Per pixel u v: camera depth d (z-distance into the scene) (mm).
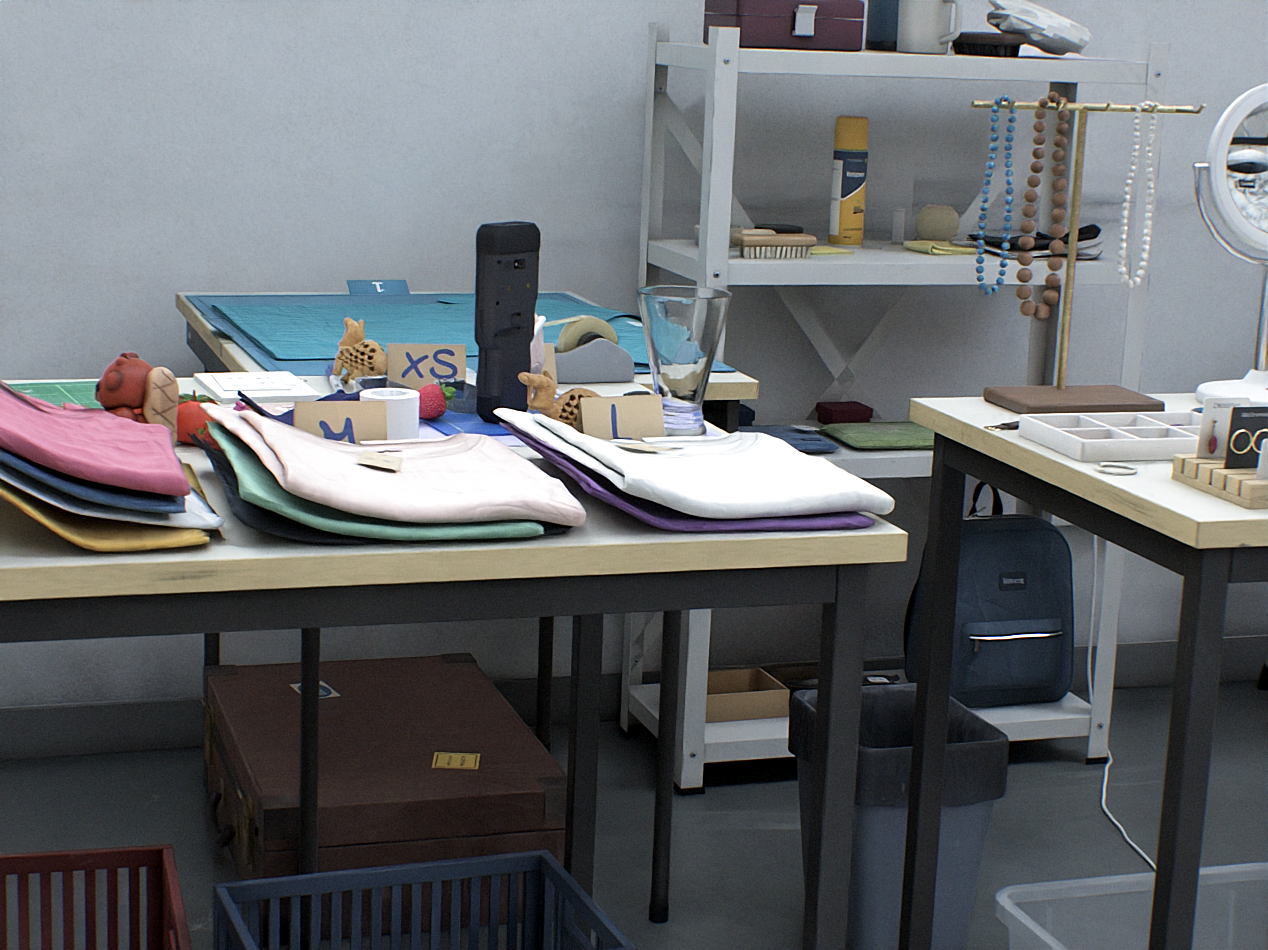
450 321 3051
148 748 3482
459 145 3440
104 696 3453
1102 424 2314
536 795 2864
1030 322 3807
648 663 3724
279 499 1784
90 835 3136
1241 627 4071
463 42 3408
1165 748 3693
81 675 3435
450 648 3611
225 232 3359
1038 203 3764
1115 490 2118
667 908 2920
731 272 3232
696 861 3131
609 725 3694
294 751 2972
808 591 1905
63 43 3231
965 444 2411
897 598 3842
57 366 3325
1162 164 3820
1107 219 3810
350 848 2804
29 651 3403
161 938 2544
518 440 2212
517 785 2879
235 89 3319
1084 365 3857
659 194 3485
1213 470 2090
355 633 3556
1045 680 3597
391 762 2945
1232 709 3915
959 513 2532
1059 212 2453
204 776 3335
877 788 2702
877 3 3431
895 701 2949
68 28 3228
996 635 3547
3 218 3257
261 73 3326
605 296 3564
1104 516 2181
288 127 3355
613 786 3412
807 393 3708
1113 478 2151
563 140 3489
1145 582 3988
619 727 3659
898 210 3548
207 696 3283
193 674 3489
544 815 2872
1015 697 3616
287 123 3353
